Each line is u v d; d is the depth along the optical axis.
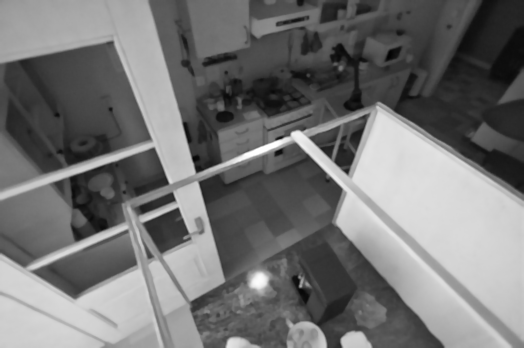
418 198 1.208
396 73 3.307
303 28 2.878
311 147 0.973
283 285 1.625
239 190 3.160
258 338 1.438
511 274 0.969
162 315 0.616
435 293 1.333
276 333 1.454
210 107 2.652
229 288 1.614
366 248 1.701
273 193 3.128
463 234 1.077
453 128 3.925
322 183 3.228
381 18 3.356
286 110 2.735
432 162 1.078
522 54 4.379
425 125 3.975
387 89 3.438
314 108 2.875
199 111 2.809
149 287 0.662
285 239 2.730
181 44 2.338
